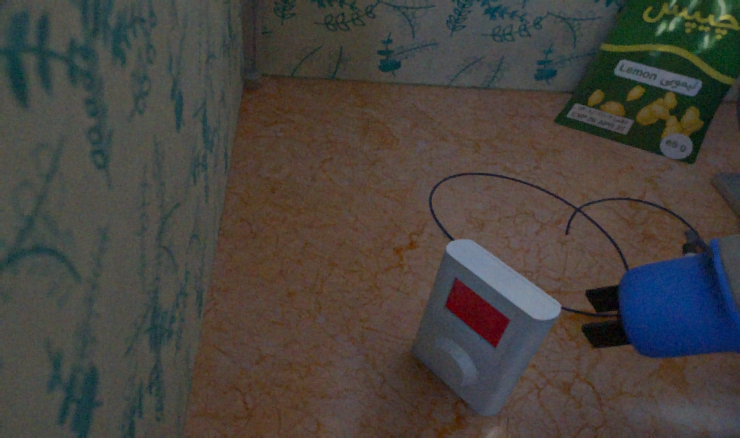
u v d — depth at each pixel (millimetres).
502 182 687
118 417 247
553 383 487
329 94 798
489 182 684
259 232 585
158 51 285
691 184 720
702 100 712
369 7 754
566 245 615
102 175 208
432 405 460
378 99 801
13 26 136
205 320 500
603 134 779
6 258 139
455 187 671
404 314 525
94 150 198
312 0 743
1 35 131
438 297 434
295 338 494
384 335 505
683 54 698
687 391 494
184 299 397
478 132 763
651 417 472
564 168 720
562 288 568
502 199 663
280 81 811
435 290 433
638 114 742
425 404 461
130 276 253
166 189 318
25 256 149
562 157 738
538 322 370
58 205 169
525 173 705
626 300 365
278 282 538
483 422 454
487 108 811
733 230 661
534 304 376
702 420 474
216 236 560
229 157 646
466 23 776
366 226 607
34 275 155
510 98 838
